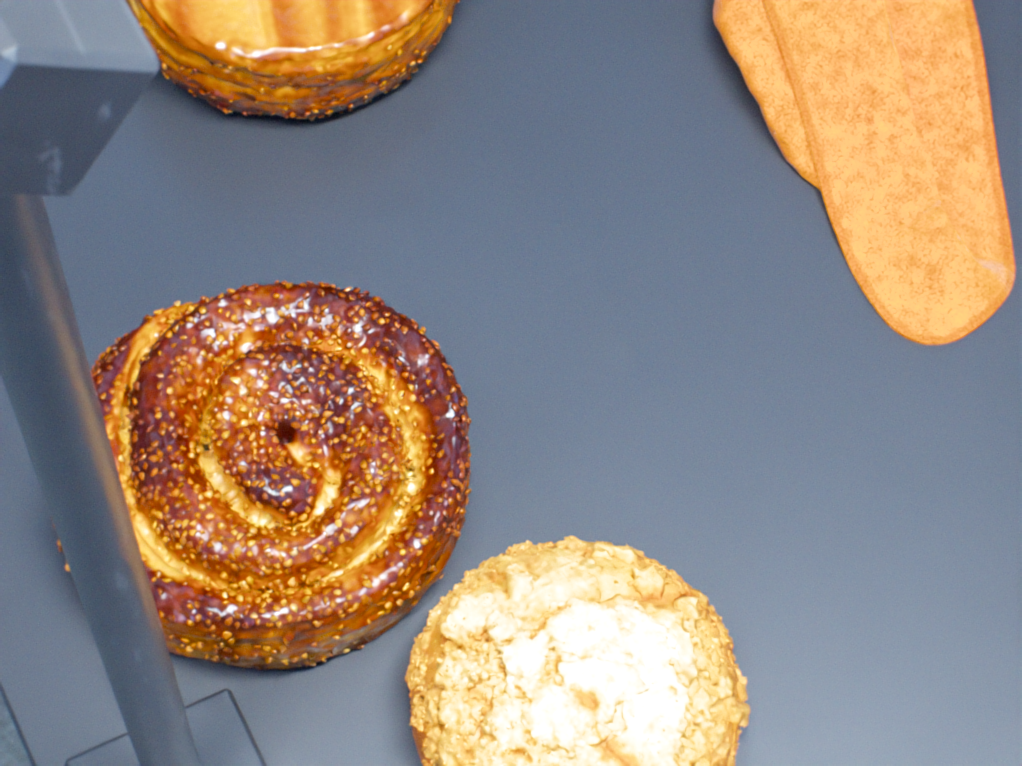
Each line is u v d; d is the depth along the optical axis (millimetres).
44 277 443
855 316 863
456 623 753
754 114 902
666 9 923
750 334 858
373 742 783
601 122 898
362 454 773
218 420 773
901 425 844
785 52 887
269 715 786
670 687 739
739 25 891
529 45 913
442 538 776
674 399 845
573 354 852
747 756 785
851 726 791
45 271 442
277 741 782
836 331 860
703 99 904
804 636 806
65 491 522
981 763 787
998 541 824
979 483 834
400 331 800
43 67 299
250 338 802
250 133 890
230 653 772
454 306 859
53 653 793
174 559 773
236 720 772
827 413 845
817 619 809
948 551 822
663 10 922
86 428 501
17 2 301
